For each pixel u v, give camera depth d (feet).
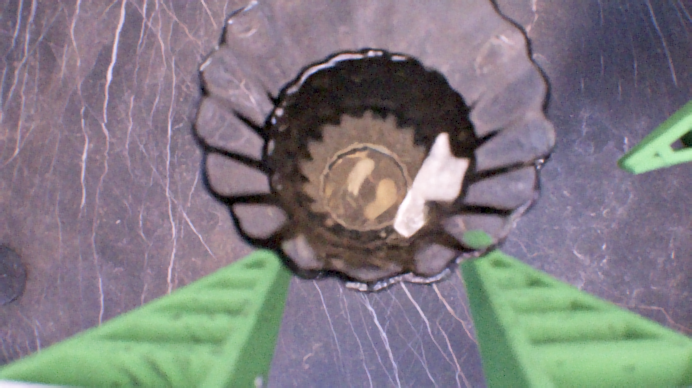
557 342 0.275
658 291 1.465
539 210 1.505
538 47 1.526
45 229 1.625
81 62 1.641
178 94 1.608
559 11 1.525
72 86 1.639
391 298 1.528
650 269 1.470
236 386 0.243
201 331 0.281
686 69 1.486
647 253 1.473
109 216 1.609
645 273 1.471
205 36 1.609
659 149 0.411
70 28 1.650
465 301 1.511
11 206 1.640
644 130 1.490
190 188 1.591
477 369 1.499
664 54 1.494
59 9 1.657
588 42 1.514
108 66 1.632
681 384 0.242
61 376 0.248
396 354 1.520
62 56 1.648
